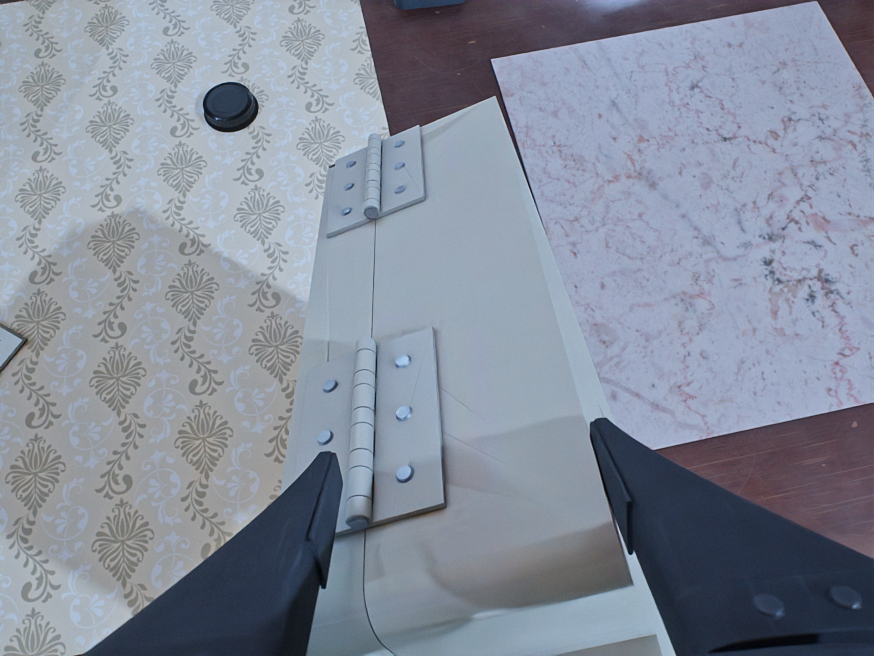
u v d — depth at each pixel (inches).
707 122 28.48
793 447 23.29
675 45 30.13
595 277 25.82
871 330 24.75
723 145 28.02
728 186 27.25
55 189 27.99
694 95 29.04
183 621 4.88
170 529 22.65
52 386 24.68
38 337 25.44
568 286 25.70
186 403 24.32
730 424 23.53
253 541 5.69
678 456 23.26
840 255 25.95
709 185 27.29
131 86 30.00
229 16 31.48
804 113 28.55
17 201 27.80
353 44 30.66
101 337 25.39
